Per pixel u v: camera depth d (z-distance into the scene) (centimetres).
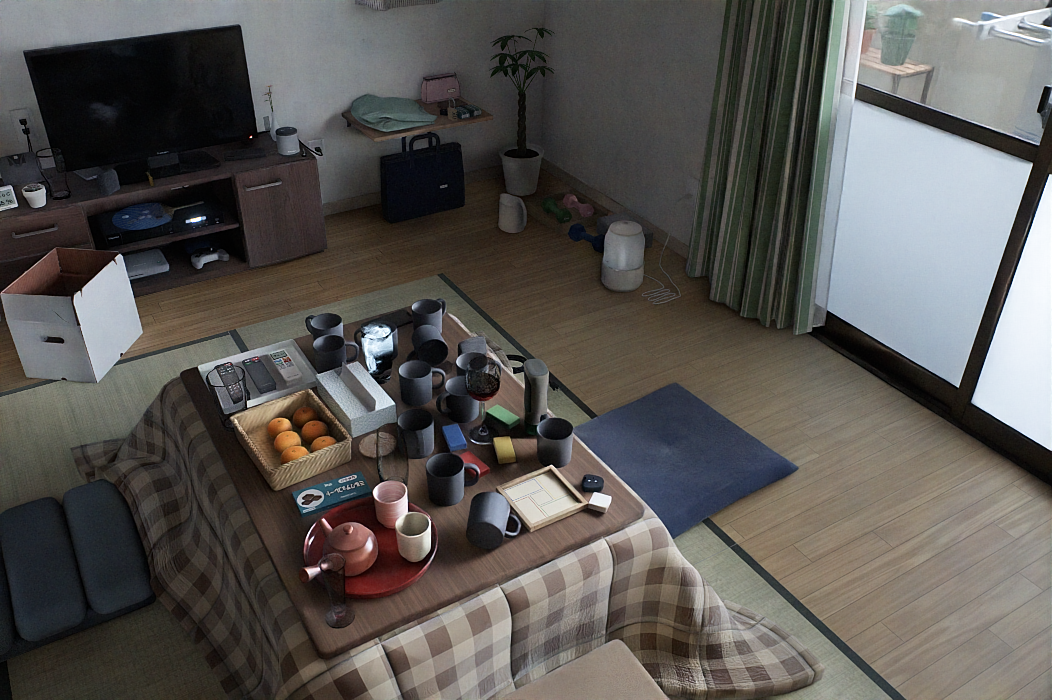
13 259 317.8
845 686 209.4
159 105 334.1
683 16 346.1
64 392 301.2
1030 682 210.8
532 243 395.4
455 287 362.4
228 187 355.6
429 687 176.6
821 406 299.0
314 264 377.4
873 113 292.6
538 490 202.0
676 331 336.7
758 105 303.4
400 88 406.8
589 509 197.8
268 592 182.0
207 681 208.8
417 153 401.9
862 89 292.4
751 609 227.9
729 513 256.6
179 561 223.1
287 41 371.0
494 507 186.9
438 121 389.6
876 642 219.9
